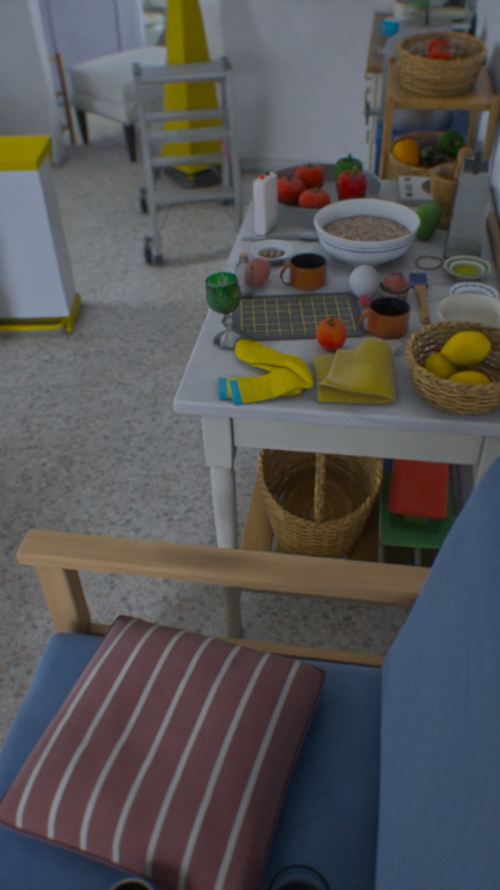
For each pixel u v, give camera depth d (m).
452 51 2.248
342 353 1.402
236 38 3.923
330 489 1.939
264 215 1.817
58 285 2.929
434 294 1.613
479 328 1.380
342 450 1.424
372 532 1.829
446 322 1.378
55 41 5.194
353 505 1.891
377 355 1.352
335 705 1.297
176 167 4.124
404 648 1.176
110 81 4.292
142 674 1.220
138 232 3.773
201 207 3.994
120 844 1.051
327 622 1.932
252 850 1.050
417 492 1.699
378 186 1.983
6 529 2.214
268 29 3.873
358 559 1.764
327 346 1.430
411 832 0.934
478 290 1.587
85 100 4.540
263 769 1.112
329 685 1.327
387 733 1.155
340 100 4.043
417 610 1.147
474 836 0.743
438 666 0.976
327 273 1.698
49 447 2.498
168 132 3.314
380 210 1.787
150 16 5.742
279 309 1.574
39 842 1.141
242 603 1.985
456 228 1.688
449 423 1.281
